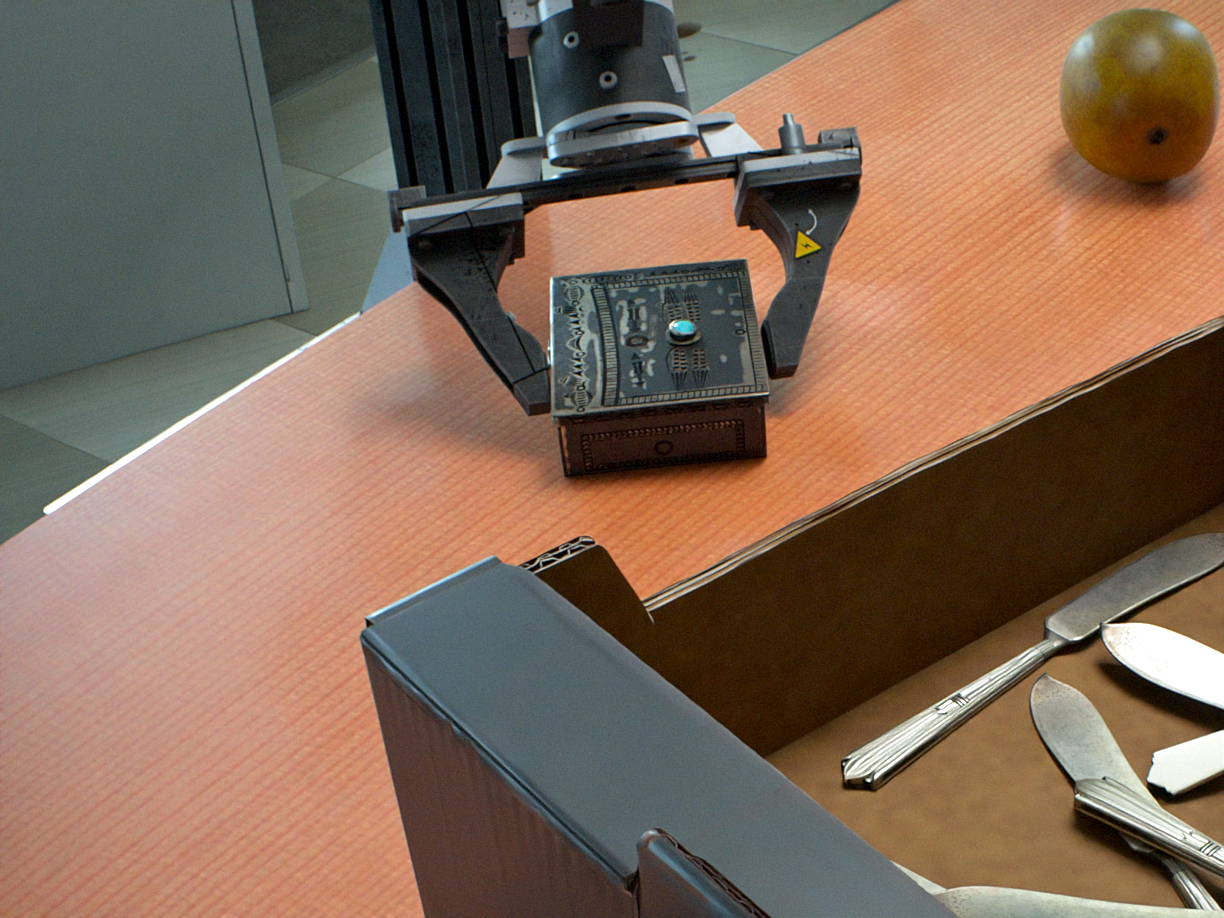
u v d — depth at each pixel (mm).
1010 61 1007
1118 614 667
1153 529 697
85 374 2331
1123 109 855
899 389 786
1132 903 581
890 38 1032
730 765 463
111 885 608
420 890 560
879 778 616
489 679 487
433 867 540
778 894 434
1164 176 885
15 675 683
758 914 407
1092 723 632
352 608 701
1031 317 823
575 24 740
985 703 641
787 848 443
